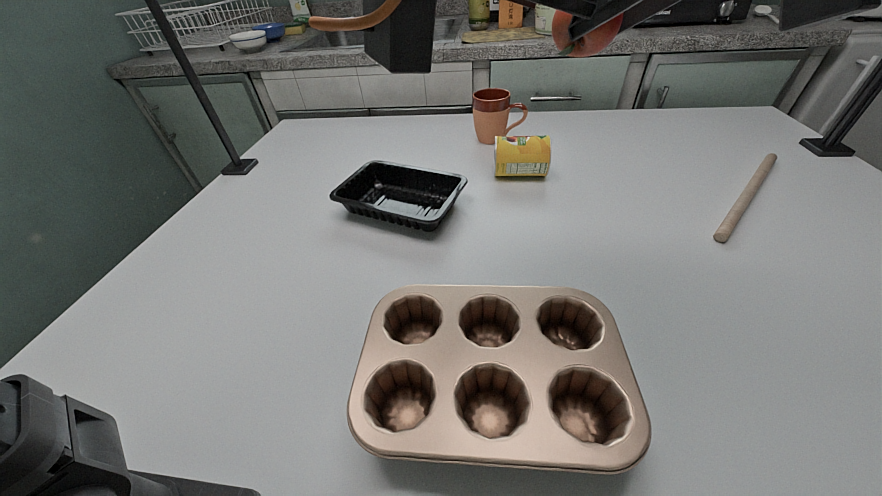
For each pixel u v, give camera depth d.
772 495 0.269
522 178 0.652
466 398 0.327
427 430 0.275
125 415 0.357
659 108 0.895
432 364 0.317
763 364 0.349
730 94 0.889
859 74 0.837
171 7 1.251
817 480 0.274
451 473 0.298
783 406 0.318
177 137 1.190
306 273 0.499
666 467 0.289
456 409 0.287
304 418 0.342
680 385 0.340
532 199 0.598
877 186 0.556
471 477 0.294
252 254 0.540
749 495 0.271
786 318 0.387
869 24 0.862
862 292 0.405
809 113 0.913
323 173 0.724
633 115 0.833
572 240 0.511
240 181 0.724
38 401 0.189
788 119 0.760
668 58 0.848
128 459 0.324
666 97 0.913
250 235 0.578
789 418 0.310
